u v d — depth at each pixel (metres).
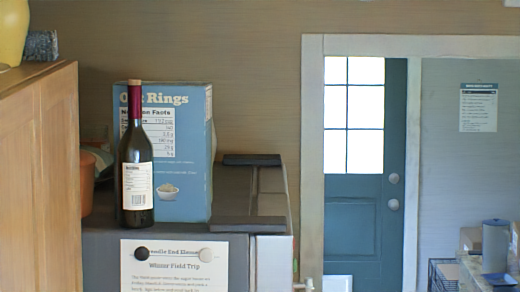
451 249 6.934
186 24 3.635
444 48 3.629
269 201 2.779
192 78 3.660
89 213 2.590
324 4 3.624
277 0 3.623
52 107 2.106
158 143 2.514
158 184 2.528
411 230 6.903
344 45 3.629
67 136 2.271
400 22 3.632
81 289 2.396
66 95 2.216
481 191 6.881
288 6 3.626
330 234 6.929
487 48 3.629
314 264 3.732
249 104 3.671
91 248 2.441
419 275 6.958
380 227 6.928
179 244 2.438
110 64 3.654
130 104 2.447
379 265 6.952
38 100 1.935
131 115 2.450
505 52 3.630
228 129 3.683
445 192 6.883
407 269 6.938
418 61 6.755
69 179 2.296
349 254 6.947
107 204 2.722
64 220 2.237
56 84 2.107
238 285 2.451
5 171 1.717
